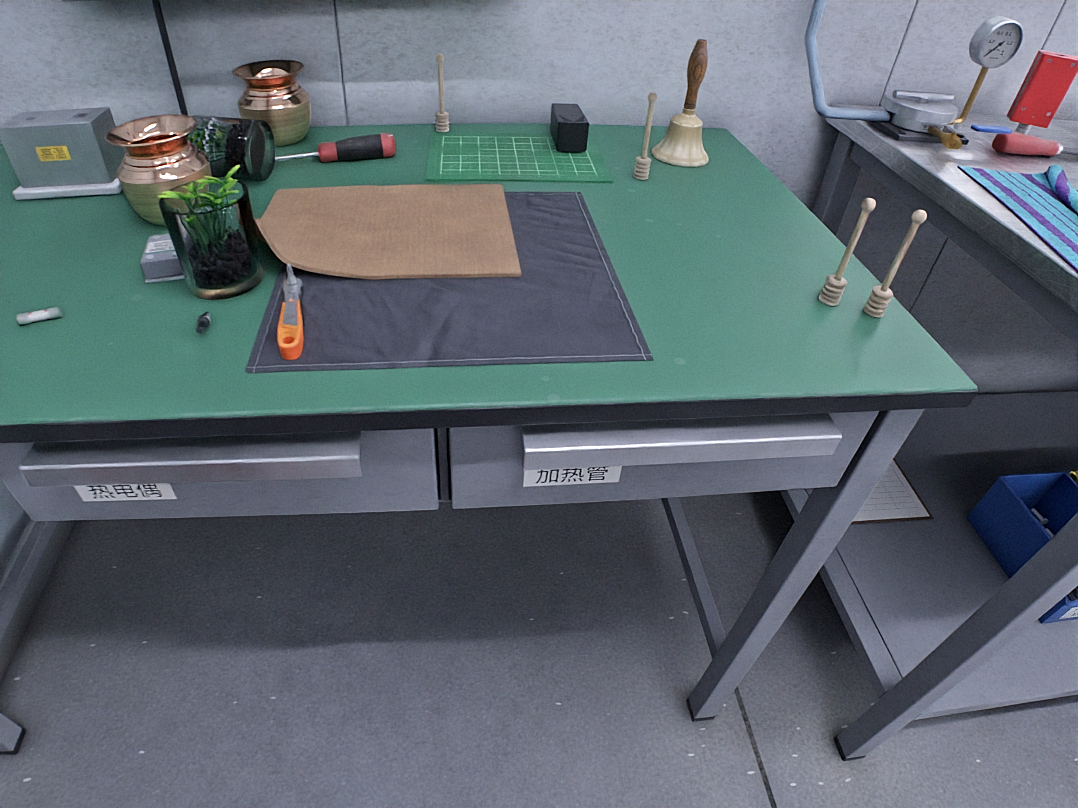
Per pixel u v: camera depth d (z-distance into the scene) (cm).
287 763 100.6
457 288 60.4
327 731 104.9
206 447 49.9
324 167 82.1
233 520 137.2
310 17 84.7
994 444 131.8
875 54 92.9
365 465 55.2
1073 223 66.6
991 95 98.1
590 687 112.0
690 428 52.8
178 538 133.1
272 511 58.6
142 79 87.9
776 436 52.3
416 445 54.0
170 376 50.2
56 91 87.6
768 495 146.1
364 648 116.6
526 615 122.6
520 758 102.6
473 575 129.1
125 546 130.9
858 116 87.2
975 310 130.4
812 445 53.0
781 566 76.7
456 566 130.6
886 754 102.6
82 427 46.8
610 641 118.8
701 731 106.1
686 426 53.0
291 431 48.9
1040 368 144.5
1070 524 61.1
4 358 51.6
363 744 103.5
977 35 81.1
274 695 109.1
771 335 56.4
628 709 109.0
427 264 62.6
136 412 47.0
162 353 52.4
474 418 49.4
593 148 88.6
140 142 67.8
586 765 101.9
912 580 106.0
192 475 49.5
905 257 119.7
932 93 85.8
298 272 62.1
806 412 52.0
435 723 106.6
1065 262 59.6
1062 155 85.4
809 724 106.7
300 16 84.5
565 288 60.8
